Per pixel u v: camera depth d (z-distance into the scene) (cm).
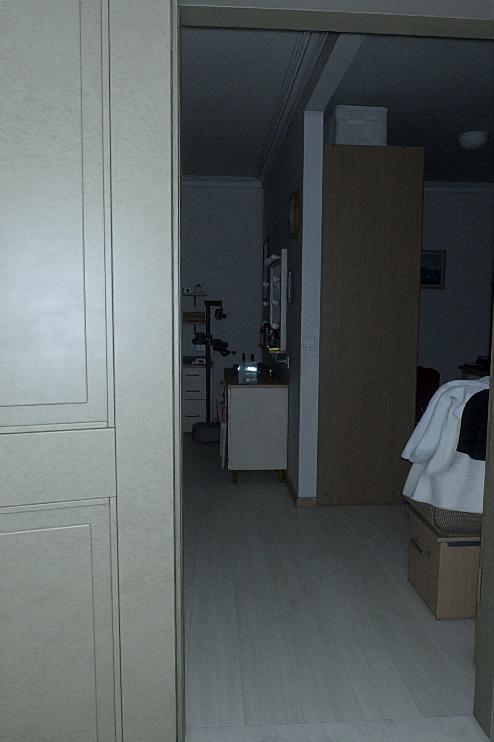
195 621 236.4
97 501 111.1
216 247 631.9
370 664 207.7
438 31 154.8
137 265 108.8
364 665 207.1
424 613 243.4
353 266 364.3
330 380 371.2
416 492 231.7
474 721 178.0
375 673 202.4
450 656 212.5
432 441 234.0
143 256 109.0
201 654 213.4
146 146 107.0
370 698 189.0
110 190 106.0
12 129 99.6
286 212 435.1
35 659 110.4
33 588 108.9
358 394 373.5
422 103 393.8
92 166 104.9
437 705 185.5
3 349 102.9
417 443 244.3
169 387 113.2
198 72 345.6
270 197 553.6
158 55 106.0
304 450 372.8
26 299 103.3
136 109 105.8
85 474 109.7
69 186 103.6
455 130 451.4
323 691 192.6
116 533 113.0
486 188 641.6
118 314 108.6
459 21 149.2
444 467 225.2
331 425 374.5
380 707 184.6
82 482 109.6
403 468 380.9
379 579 274.8
